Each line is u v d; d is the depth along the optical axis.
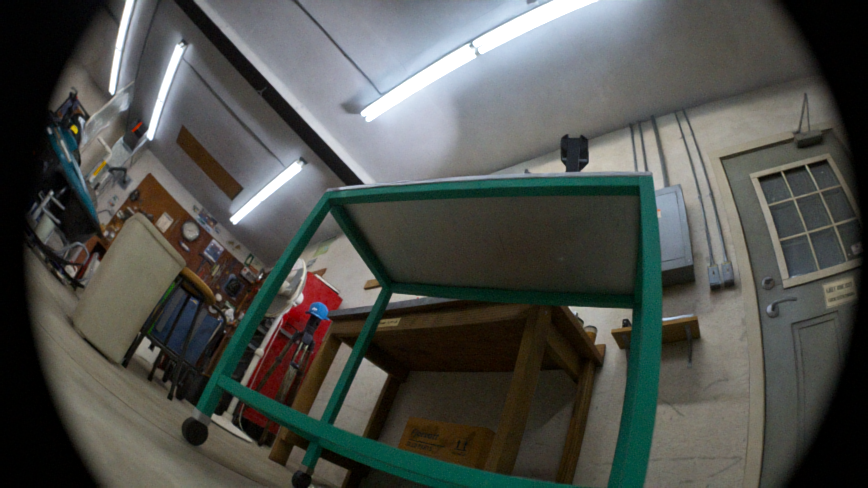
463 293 1.270
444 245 1.151
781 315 1.026
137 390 0.804
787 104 1.503
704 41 1.752
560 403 1.524
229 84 3.373
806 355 0.842
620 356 1.486
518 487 0.430
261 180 4.523
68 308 1.051
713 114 1.967
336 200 1.097
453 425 1.261
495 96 2.735
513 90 2.644
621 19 1.920
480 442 1.154
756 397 0.916
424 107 3.015
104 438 0.253
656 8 1.749
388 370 2.145
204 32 2.709
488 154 3.188
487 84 2.675
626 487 0.373
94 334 0.807
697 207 1.675
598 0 1.881
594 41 2.122
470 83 2.714
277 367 2.790
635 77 2.198
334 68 2.937
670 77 2.077
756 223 1.350
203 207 5.697
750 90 1.814
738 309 1.204
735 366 1.073
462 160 3.330
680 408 1.140
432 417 1.916
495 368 1.836
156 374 2.260
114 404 0.436
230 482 0.524
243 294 6.010
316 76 3.050
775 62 1.539
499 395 1.762
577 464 1.267
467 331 1.612
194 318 1.464
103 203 4.174
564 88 2.485
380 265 1.350
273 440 2.644
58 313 0.695
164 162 5.055
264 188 4.552
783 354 0.932
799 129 1.307
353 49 2.743
